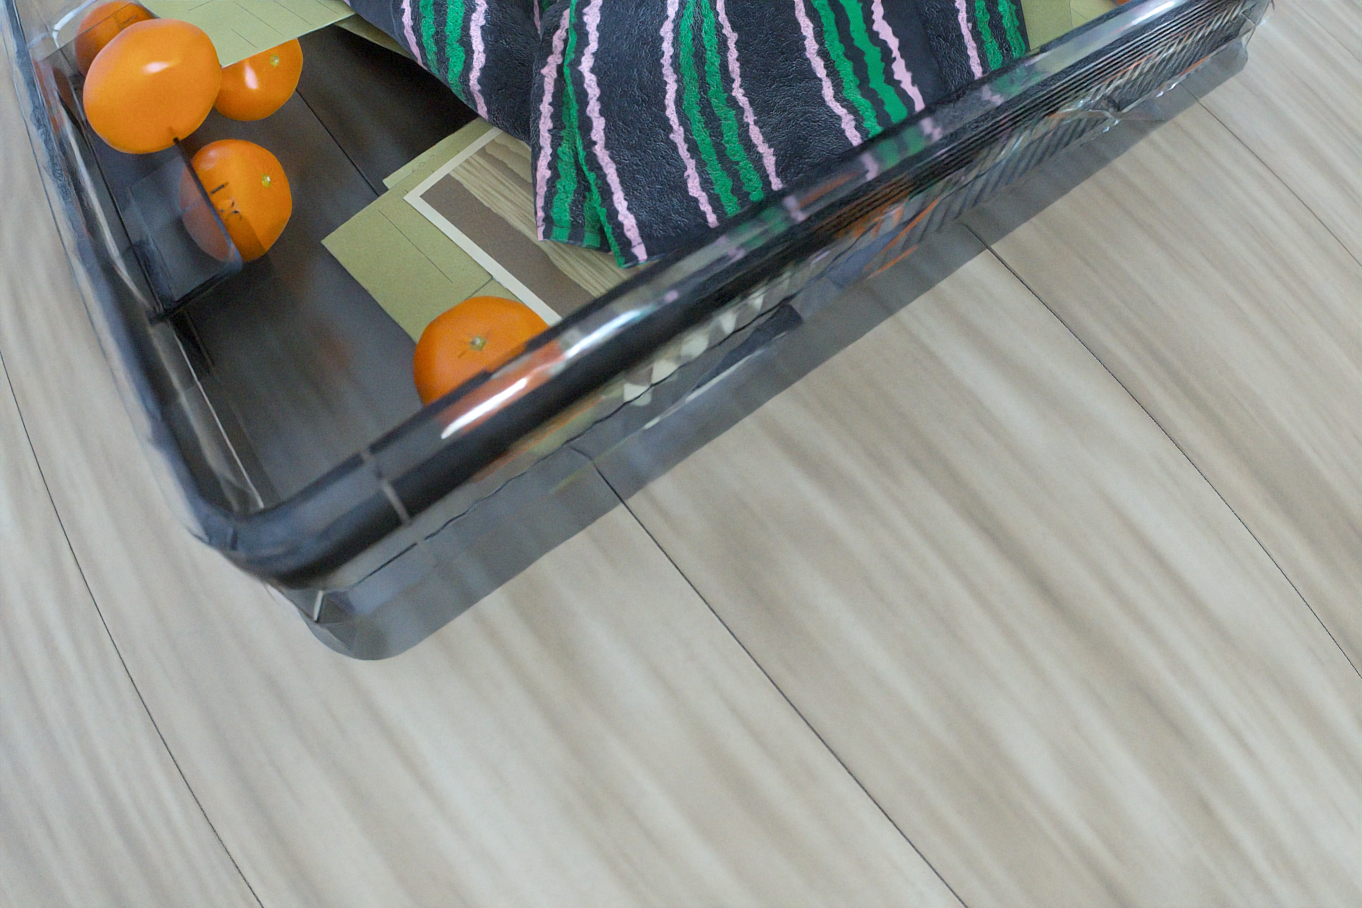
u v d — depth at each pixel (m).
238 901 0.291
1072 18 0.404
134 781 0.305
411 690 0.326
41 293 0.390
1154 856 0.304
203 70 0.293
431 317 0.377
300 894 0.294
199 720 0.317
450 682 0.328
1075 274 0.404
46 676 0.319
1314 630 0.339
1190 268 0.410
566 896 0.299
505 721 0.323
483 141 0.410
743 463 0.364
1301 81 0.478
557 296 0.380
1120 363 0.387
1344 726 0.321
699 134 0.385
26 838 0.291
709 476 0.361
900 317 0.391
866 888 0.302
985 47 0.373
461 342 0.332
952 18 0.367
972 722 0.326
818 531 0.354
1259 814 0.308
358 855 0.301
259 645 0.329
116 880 0.289
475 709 0.324
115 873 0.290
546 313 0.376
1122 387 0.382
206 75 0.296
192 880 0.292
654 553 0.349
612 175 0.367
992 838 0.308
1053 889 0.300
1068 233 0.414
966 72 0.374
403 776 0.313
